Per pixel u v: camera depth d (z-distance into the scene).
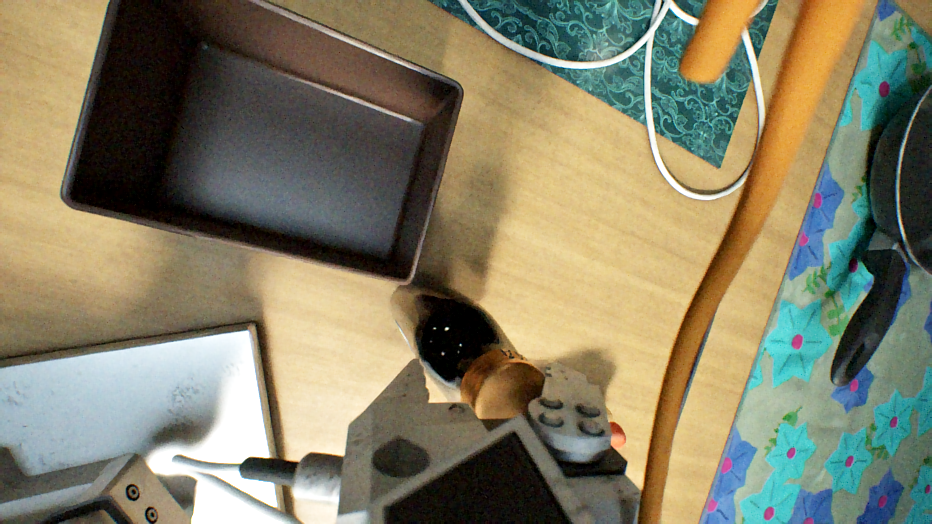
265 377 0.247
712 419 0.370
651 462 0.078
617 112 0.307
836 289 0.406
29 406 0.199
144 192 0.202
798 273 0.386
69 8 0.202
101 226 0.214
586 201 0.306
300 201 0.240
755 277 0.370
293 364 0.251
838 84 0.380
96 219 0.213
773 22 0.348
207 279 0.232
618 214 0.316
